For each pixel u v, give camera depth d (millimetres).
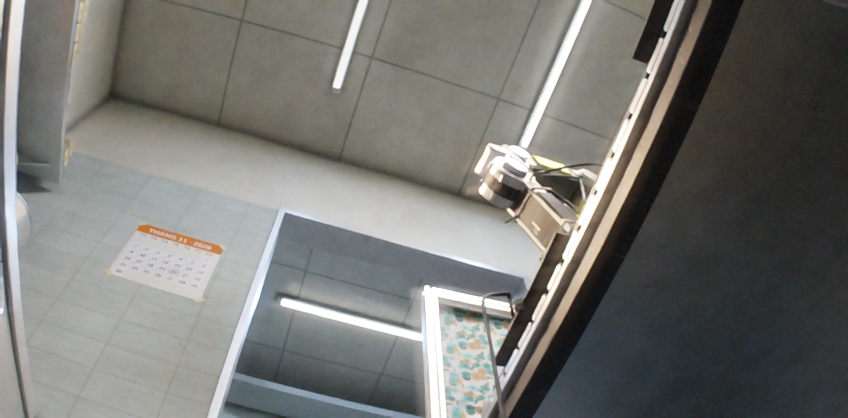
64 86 1643
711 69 512
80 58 2107
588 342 725
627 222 597
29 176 1842
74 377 1258
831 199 623
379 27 2461
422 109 2653
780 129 577
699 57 506
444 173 2815
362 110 2651
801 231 646
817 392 808
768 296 697
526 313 767
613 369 751
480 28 2466
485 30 2470
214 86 2576
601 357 739
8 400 966
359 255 2326
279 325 3278
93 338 1384
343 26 2455
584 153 2767
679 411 804
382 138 2722
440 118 2675
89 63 2213
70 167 1981
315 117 2664
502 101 2636
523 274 2423
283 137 2711
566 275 671
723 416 818
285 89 2594
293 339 3331
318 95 2612
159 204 1990
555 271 694
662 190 616
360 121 2678
